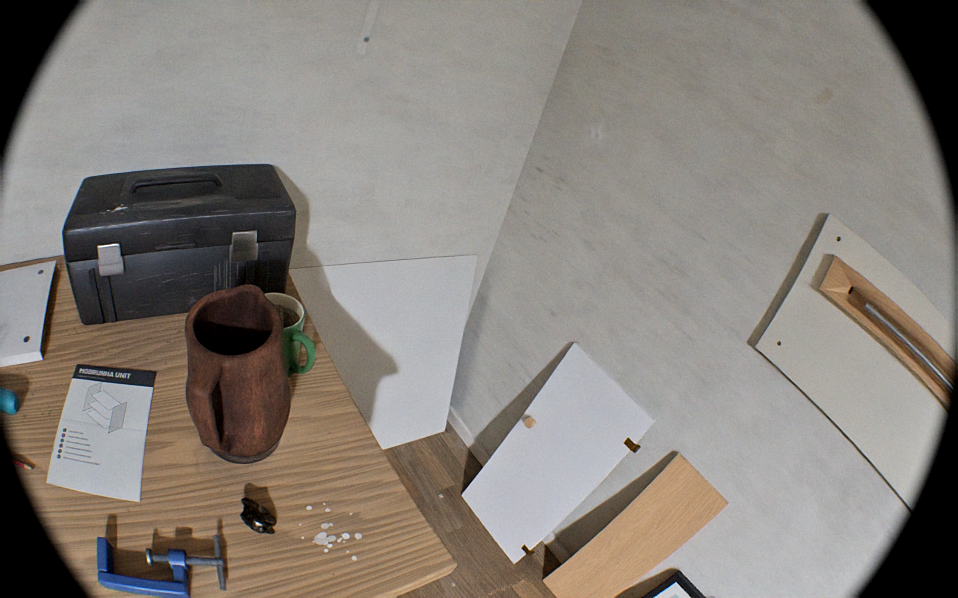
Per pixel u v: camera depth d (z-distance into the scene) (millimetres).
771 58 634
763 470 740
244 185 642
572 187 1102
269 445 454
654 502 930
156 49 531
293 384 587
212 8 552
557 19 975
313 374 616
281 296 593
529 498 1177
